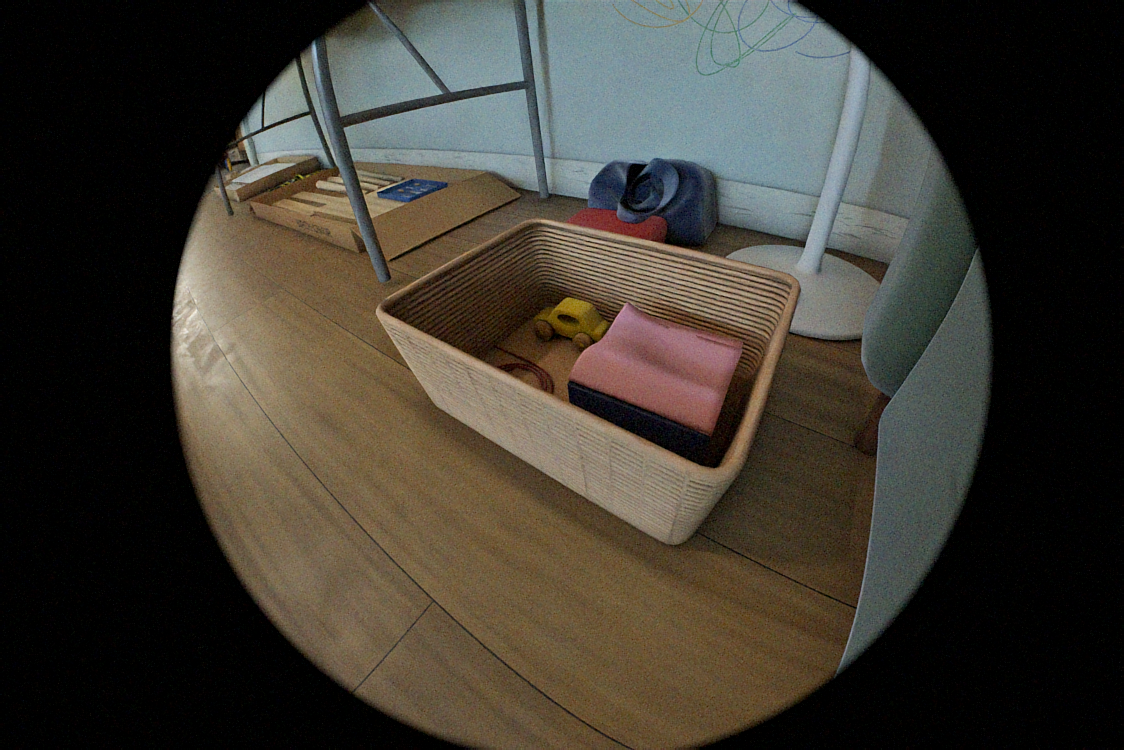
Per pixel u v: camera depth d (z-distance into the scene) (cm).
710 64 70.5
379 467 41.2
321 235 96.8
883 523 20.6
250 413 48.2
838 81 59.2
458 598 30.5
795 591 29.2
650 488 26.9
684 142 84.0
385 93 128.2
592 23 77.4
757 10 58.8
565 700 24.4
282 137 199.3
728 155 80.2
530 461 40.1
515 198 110.1
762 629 27.2
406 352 40.1
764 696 23.1
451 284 46.7
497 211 104.2
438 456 42.2
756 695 23.3
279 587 30.1
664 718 22.9
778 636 26.6
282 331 63.9
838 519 33.7
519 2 72.5
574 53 84.3
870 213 69.4
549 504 37.2
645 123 86.2
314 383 52.6
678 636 27.5
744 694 23.6
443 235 92.9
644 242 47.4
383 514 36.7
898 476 21.3
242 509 36.4
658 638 27.5
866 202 69.3
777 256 69.5
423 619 29.0
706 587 30.3
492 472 40.3
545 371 51.2
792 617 27.6
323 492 38.6
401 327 35.5
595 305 58.7
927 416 20.3
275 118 191.3
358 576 31.7
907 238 27.0
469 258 47.4
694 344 40.6
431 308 44.9
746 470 38.9
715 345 40.3
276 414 47.9
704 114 77.6
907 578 14.7
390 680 25.0
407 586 31.2
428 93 117.2
